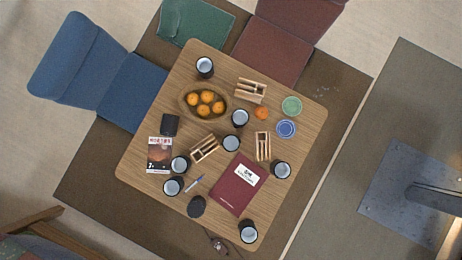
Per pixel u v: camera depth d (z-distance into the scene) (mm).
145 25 1584
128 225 1520
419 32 1578
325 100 1555
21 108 1560
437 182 1514
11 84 1567
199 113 1119
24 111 1559
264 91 1084
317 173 1533
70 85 1200
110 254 1515
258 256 1509
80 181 1533
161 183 1149
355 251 1508
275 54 1474
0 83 1568
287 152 1155
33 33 1583
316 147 1540
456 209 1173
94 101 1429
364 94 1556
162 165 1139
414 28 1579
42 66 1037
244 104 1166
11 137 1551
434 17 1583
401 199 1510
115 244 1518
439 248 1508
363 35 1578
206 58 1085
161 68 1495
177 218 1521
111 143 1544
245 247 1134
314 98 1555
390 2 1588
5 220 1526
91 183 1533
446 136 1540
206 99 1117
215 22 1552
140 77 1468
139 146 1157
